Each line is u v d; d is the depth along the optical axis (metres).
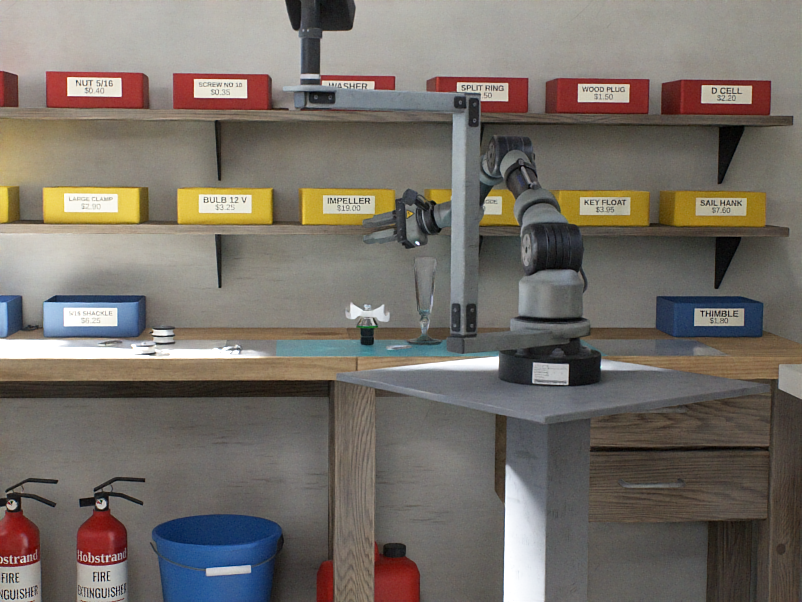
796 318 3.392
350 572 2.898
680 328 3.178
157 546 3.041
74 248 3.254
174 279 3.277
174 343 2.985
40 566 3.066
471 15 3.268
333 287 3.305
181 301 3.283
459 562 3.390
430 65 3.272
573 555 2.438
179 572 2.985
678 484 2.900
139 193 3.067
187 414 3.309
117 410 3.296
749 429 2.942
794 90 3.339
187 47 3.229
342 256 3.300
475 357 2.834
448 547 3.384
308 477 3.344
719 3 3.307
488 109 3.100
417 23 3.261
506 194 3.119
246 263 3.285
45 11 3.199
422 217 2.964
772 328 3.390
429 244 3.312
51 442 3.292
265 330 3.241
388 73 3.267
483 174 2.759
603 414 2.157
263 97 3.059
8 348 2.895
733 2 3.309
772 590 2.966
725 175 3.347
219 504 3.335
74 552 3.321
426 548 3.381
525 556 2.436
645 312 3.364
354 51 3.257
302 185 3.278
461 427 3.359
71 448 3.297
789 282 3.383
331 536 3.245
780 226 3.368
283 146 3.266
